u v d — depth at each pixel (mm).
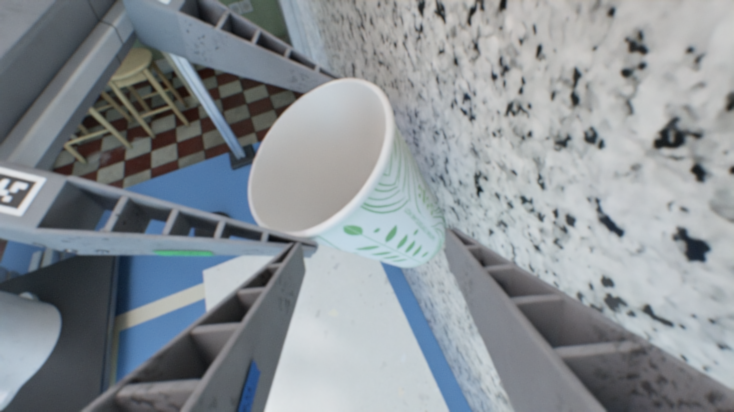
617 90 85
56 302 530
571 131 104
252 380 60
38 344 469
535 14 100
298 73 149
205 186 712
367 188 112
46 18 104
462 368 387
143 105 2133
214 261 599
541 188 128
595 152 98
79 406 435
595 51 86
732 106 64
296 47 612
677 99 72
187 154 1980
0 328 432
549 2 94
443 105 182
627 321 111
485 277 71
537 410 50
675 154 77
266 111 2152
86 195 105
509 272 75
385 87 268
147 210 110
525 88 116
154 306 558
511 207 154
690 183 76
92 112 1821
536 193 133
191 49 145
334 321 513
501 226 170
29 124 104
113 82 1784
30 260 642
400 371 463
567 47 94
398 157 128
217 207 674
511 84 123
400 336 491
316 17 439
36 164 115
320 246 595
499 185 157
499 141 144
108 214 693
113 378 496
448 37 151
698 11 63
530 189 135
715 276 78
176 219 104
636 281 101
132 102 2376
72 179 95
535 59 107
